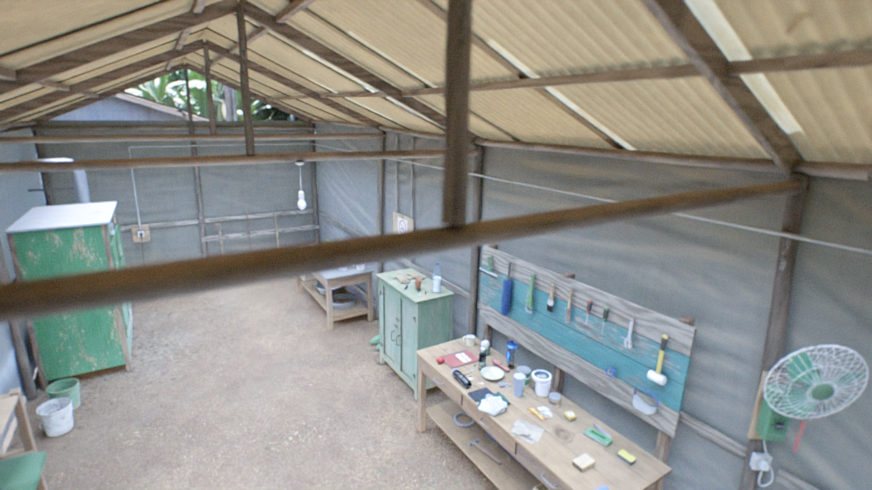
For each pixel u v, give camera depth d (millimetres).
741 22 1444
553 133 3406
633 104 2339
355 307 6601
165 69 6973
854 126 1787
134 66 4388
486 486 3660
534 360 3995
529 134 3684
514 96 2930
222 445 4041
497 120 3599
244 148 7887
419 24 2395
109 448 3948
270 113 23175
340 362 5485
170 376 5087
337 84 4570
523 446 2954
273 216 8428
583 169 3287
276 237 8546
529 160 3757
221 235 7870
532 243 3839
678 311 2794
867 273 1986
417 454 4001
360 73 3480
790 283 2192
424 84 3394
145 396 4708
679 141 2623
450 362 3925
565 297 3415
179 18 2779
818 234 2131
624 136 2915
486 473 3513
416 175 5408
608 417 3357
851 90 1543
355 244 936
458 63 954
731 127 2176
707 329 2649
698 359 2710
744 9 1372
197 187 7538
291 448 4033
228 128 7613
